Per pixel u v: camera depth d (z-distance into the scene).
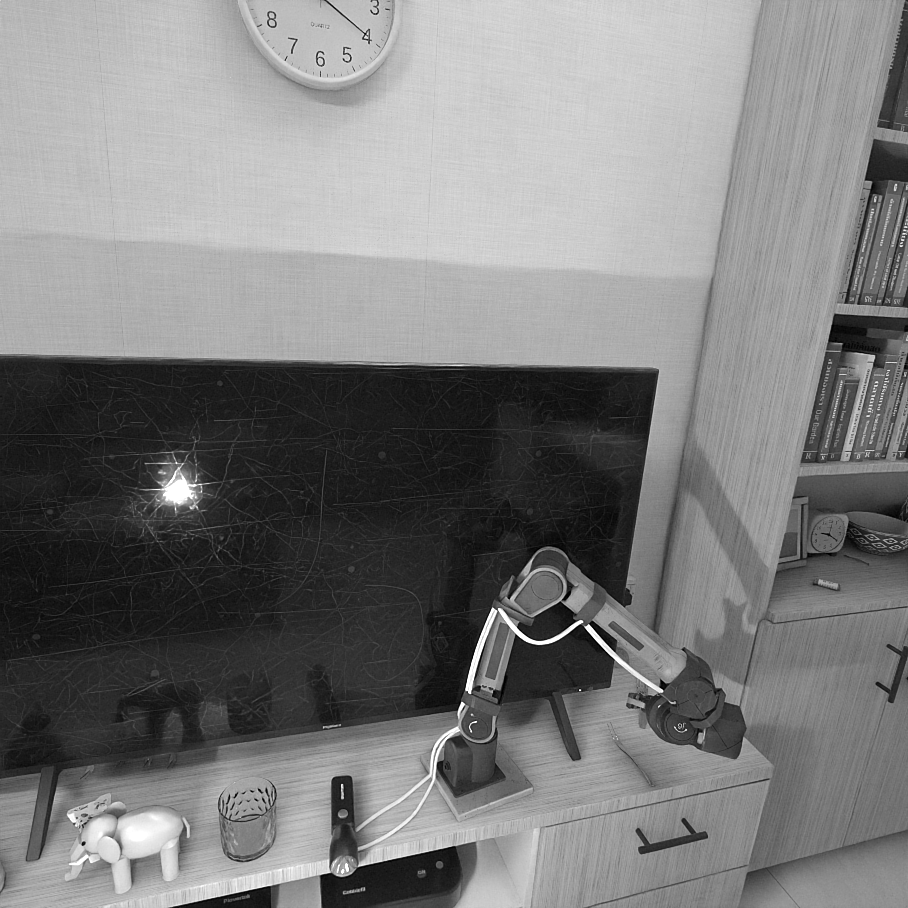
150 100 0.988
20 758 0.957
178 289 1.076
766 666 1.274
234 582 0.975
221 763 1.097
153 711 0.997
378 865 1.122
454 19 1.080
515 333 1.275
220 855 0.927
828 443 1.206
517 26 1.112
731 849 1.208
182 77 0.992
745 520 1.283
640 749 1.194
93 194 1.002
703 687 0.920
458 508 1.051
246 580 0.980
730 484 1.322
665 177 1.272
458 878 1.108
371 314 1.181
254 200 1.070
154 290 1.066
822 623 1.285
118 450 0.872
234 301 1.107
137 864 0.905
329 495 0.980
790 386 1.167
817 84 1.096
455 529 1.061
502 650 0.998
